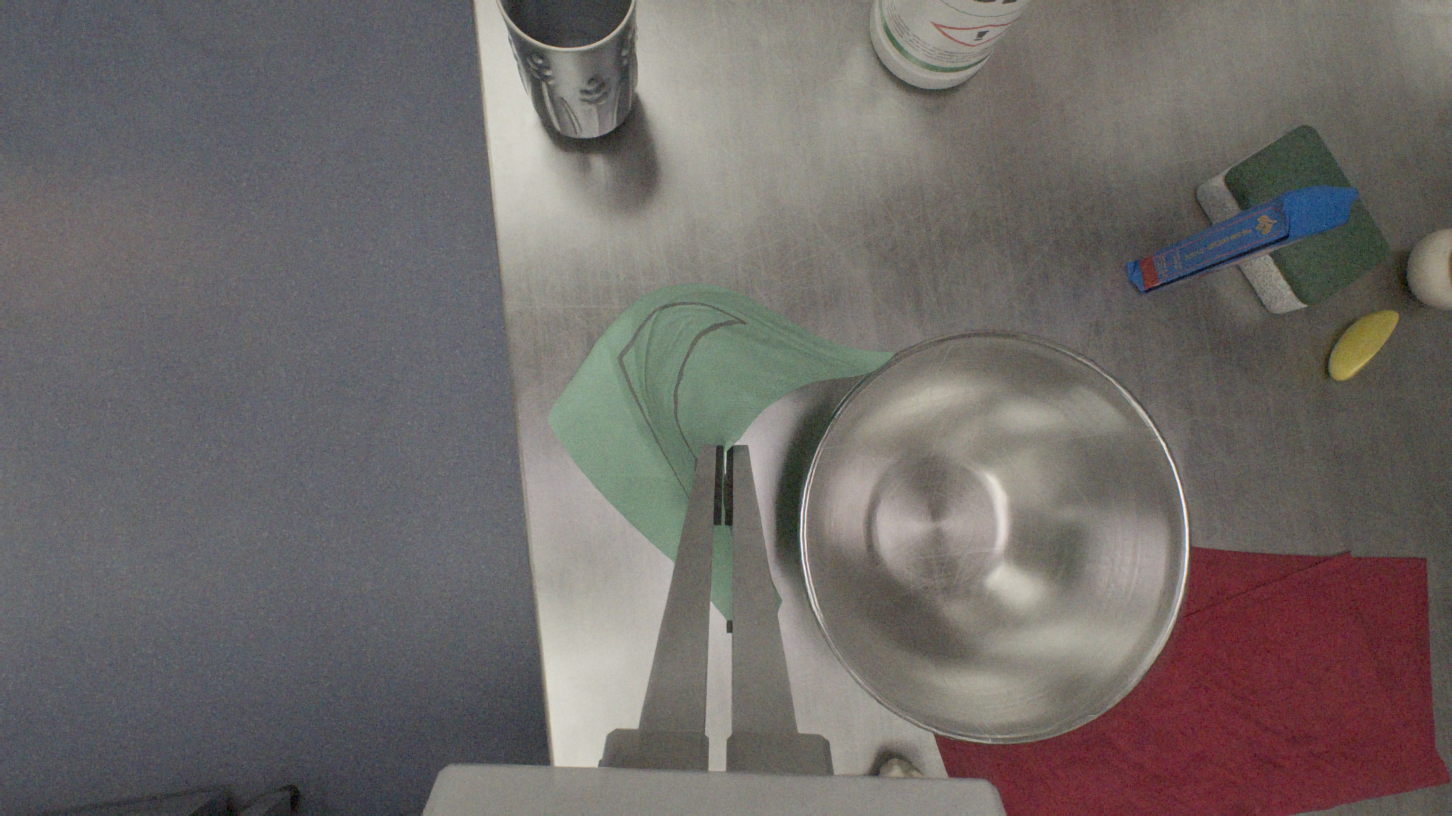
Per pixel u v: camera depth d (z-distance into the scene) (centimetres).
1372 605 46.0
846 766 42.4
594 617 41.8
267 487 126.1
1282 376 46.9
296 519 126.1
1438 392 47.8
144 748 120.9
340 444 127.7
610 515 42.3
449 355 130.7
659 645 14.5
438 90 134.4
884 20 43.6
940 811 9.9
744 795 10.1
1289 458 46.5
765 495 43.2
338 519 126.7
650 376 33.7
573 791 10.1
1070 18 47.6
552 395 42.6
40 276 125.5
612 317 43.3
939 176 45.9
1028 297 45.8
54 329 125.0
